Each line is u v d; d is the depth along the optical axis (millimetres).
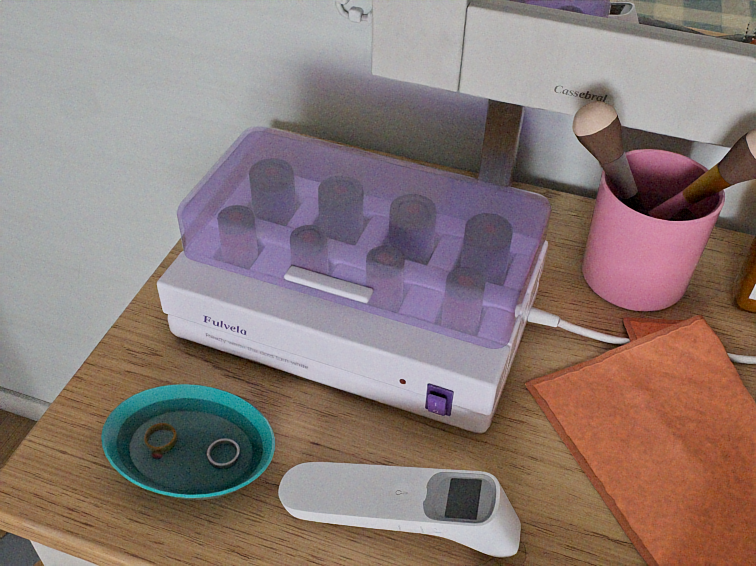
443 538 515
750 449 558
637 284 632
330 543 511
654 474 547
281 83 813
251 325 572
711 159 715
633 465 553
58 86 917
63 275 1160
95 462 548
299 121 838
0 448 1432
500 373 530
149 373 602
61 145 981
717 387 595
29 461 547
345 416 579
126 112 909
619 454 559
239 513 524
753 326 647
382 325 556
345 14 733
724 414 579
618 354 617
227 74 828
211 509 525
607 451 561
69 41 868
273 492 535
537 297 665
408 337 549
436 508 484
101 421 571
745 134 578
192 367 607
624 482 544
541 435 571
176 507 526
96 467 545
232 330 583
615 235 616
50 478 539
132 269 1097
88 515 520
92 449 555
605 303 661
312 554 505
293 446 560
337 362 564
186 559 501
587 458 556
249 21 778
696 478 544
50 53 888
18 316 1275
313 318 559
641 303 645
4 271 1204
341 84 791
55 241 1113
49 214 1078
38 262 1159
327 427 572
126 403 556
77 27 852
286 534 514
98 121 933
